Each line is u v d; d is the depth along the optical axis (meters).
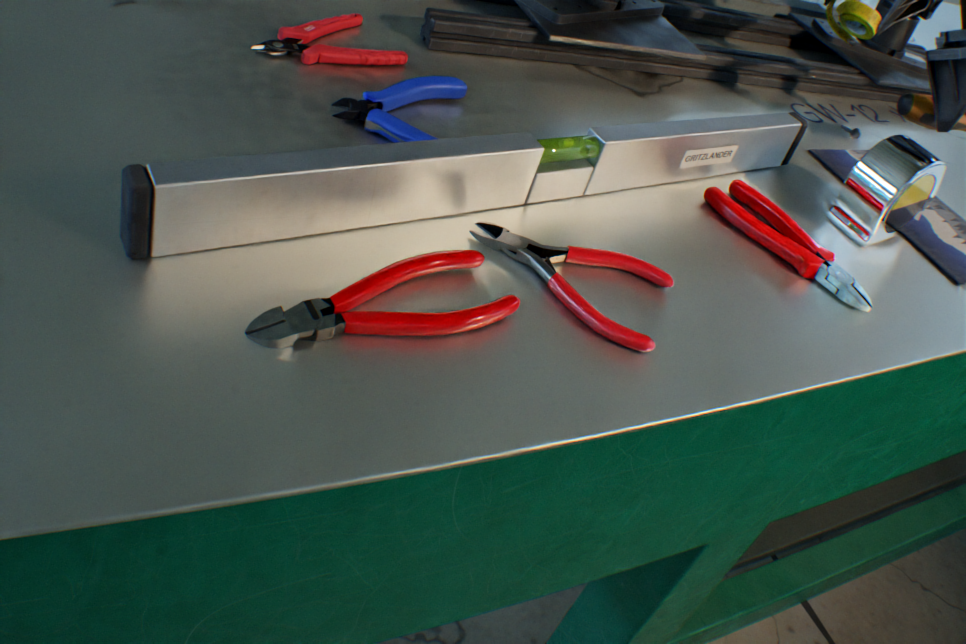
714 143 0.669
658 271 0.537
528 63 0.787
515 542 0.462
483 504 0.416
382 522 0.386
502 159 0.532
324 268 0.459
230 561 0.355
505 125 0.667
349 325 0.418
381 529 0.390
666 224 0.612
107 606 0.338
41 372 0.342
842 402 0.546
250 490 0.328
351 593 0.420
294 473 0.342
